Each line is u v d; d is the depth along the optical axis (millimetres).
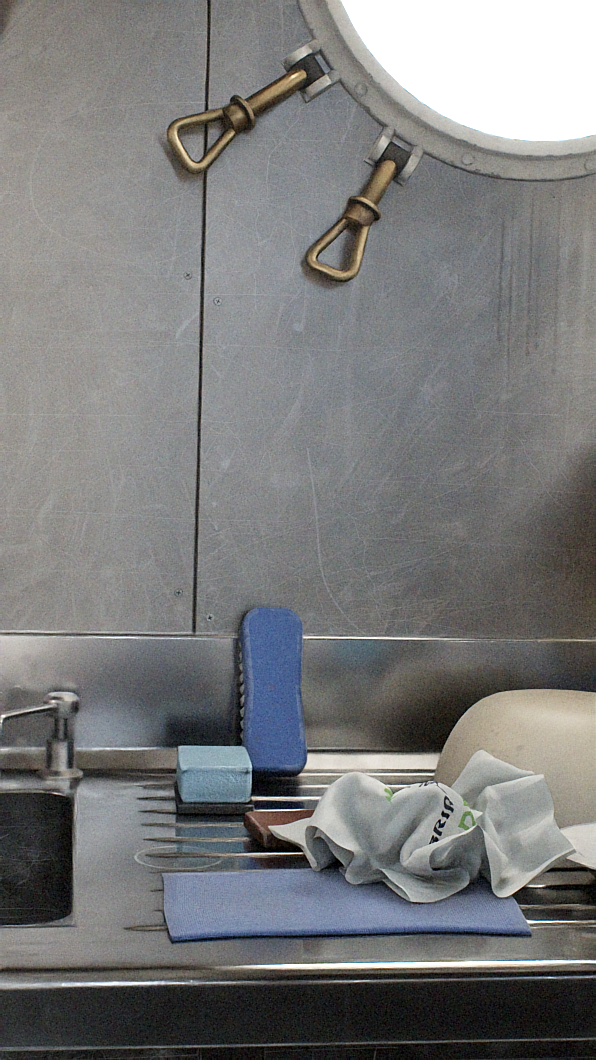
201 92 1616
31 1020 1033
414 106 1616
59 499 1627
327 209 1638
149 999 1042
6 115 1595
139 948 1083
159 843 1346
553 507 1687
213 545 1648
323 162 1635
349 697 1657
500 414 1674
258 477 1649
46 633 1618
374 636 1659
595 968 1079
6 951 1070
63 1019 1036
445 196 1652
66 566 1632
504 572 1686
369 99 1626
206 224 1626
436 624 1681
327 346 1648
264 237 1633
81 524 1631
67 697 1561
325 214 1638
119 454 1631
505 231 1662
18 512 1623
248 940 1106
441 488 1672
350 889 1221
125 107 1608
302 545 1659
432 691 1667
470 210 1656
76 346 1619
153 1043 1044
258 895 1199
